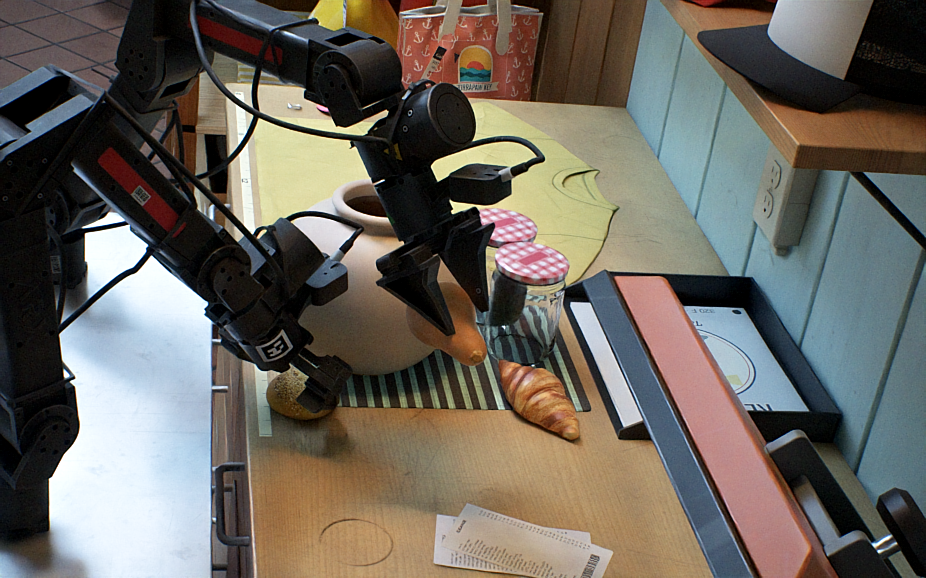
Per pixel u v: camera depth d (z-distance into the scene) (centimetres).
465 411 164.8
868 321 162.9
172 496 144.9
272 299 144.5
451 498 150.9
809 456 104.3
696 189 216.4
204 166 339.1
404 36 250.4
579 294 190.0
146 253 133.6
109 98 119.3
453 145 135.2
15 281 124.2
